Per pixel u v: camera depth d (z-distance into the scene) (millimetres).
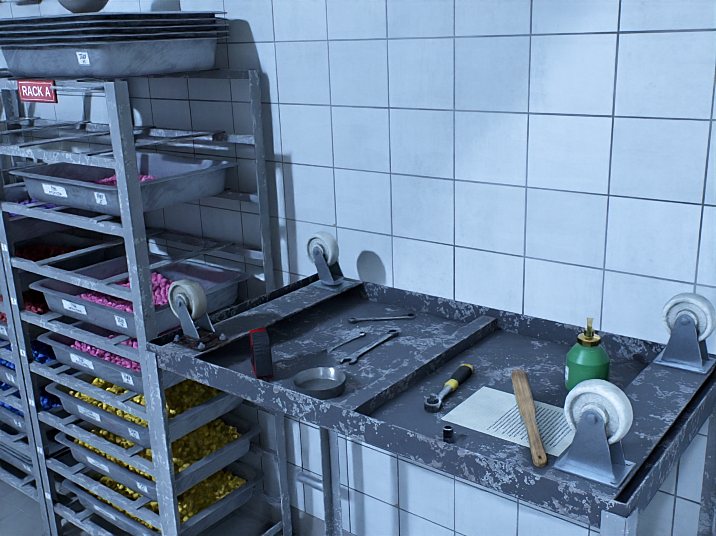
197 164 2460
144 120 2695
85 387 2361
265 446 2739
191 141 2570
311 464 2609
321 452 2366
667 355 1553
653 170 1664
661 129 1633
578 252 1819
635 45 1623
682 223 1655
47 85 2060
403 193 2088
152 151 2711
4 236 2423
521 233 1898
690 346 1520
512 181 1878
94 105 2853
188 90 2517
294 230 2378
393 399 1563
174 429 2348
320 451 2564
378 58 2028
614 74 1665
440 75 1927
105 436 2712
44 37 2048
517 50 1786
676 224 1663
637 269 1741
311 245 2105
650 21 1592
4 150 2297
